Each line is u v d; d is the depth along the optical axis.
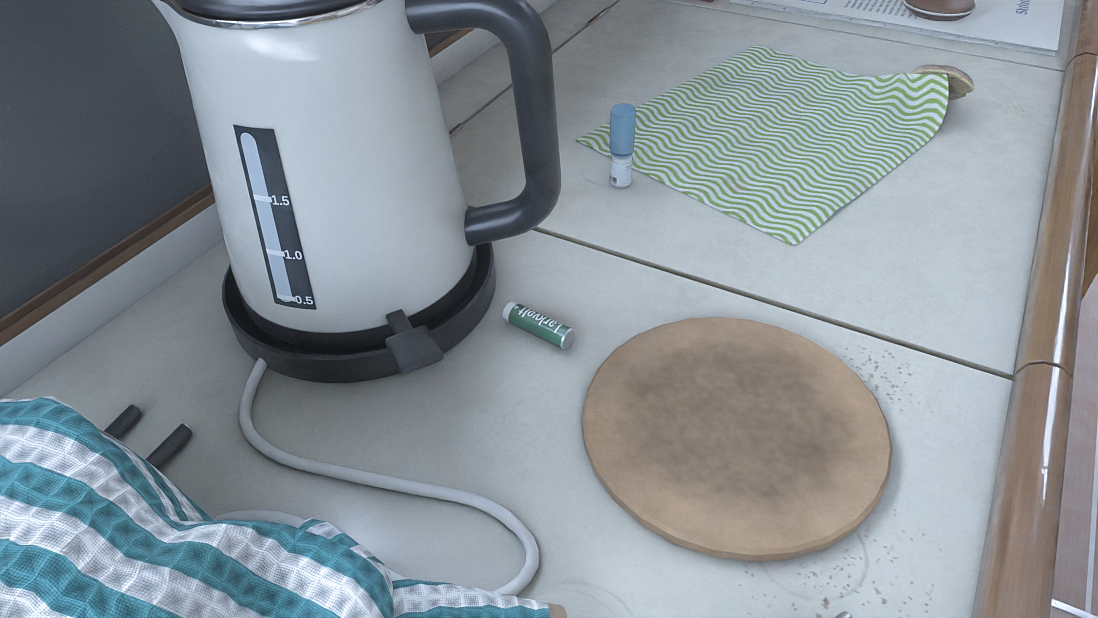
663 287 0.539
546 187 0.472
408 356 0.438
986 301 0.519
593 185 0.634
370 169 0.414
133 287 0.538
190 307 0.537
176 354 0.503
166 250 0.552
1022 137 0.672
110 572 0.242
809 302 0.523
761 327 0.492
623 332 0.507
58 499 0.253
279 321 0.471
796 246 0.568
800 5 0.880
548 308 0.526
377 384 0.479
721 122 0.701
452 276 0.490
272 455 0.434
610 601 0.372
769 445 0.424
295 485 0.426
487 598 0.337
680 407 0.446
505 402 0.466
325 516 0.411
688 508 0.397
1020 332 0.497
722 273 0.548
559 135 0.695
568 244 0.577
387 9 0.388
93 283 0.510
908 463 0.425
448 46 0.769
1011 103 0.716
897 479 0.418
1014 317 0.507
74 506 0.252
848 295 0.527
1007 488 0.394
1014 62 0.780
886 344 0.492
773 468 0.413
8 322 0.480
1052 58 0.782
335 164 0.405
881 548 0.388
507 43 0.414
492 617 0.332
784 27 0.853
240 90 0.381
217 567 0.264
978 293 0.525
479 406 0.464
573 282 0.545
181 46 0.395
